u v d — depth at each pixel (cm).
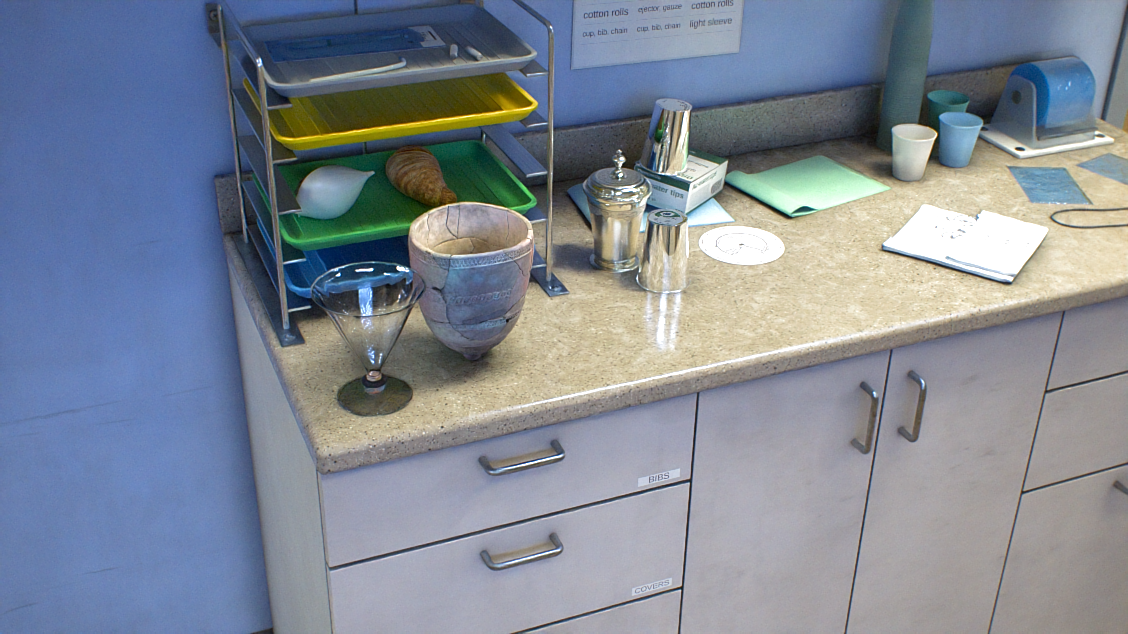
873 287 187.3
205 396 212.6
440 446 157.2
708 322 177.9
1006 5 238.8
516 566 169.1
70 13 177.4
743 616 196.7
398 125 167.5
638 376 165.9
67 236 191.5
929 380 188.3
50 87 180.8
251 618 237.4
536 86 209.6
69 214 190.1
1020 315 186.2
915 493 198.8
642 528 179.8
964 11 235.7
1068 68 229.6
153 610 228.3
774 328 176.8
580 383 164.2
